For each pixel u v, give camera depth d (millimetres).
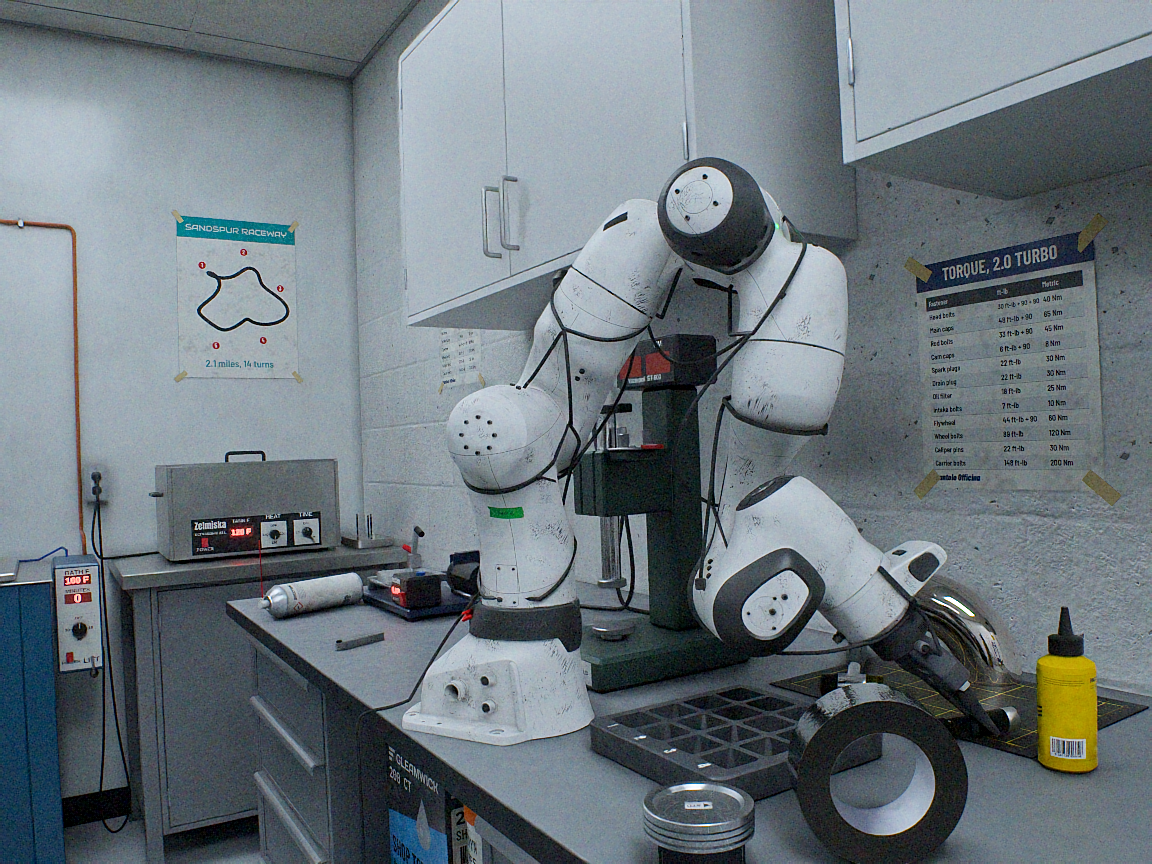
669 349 1231
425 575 1659
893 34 903
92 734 2889
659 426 1280
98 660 2474
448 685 981
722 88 1208
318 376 3338
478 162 1749
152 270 3034
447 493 2726
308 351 3320
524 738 944
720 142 1203
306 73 3339
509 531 965
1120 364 1024
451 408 2684
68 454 2879
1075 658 790
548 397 1010
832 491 1413
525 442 910
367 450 3368
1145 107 803
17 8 2719
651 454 1181
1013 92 792
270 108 3264
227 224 3169
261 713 1747
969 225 1190
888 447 1317
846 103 959
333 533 2888
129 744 2892
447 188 1880
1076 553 1075
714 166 844
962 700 855
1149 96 775
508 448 904
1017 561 1143
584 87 1411
